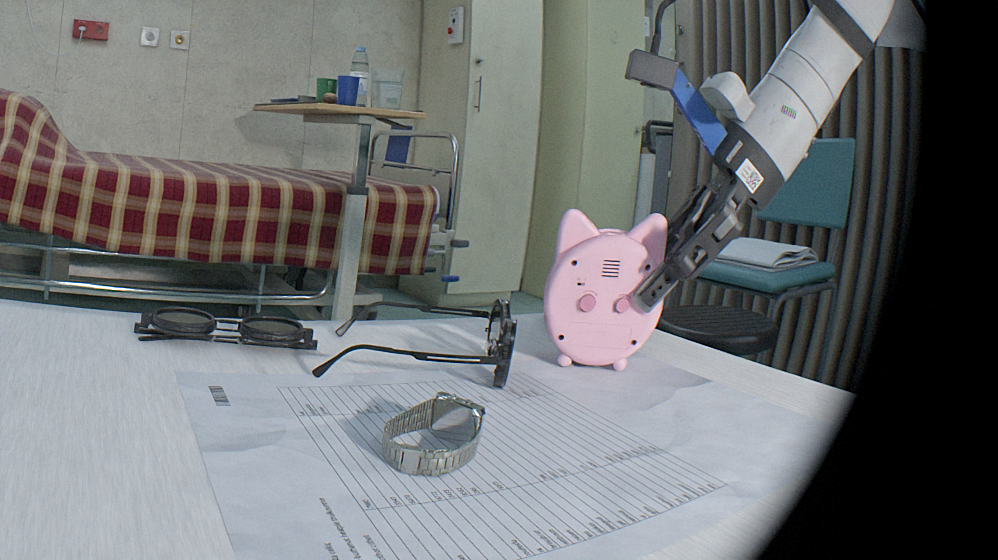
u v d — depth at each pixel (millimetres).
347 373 475
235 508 276
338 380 460
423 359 425
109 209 2208
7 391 397
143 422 374
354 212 2165
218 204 2237
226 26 3433
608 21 3042
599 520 223
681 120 2176
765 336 877
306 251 2237
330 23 3484
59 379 431
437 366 487
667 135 2376
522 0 3056
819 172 1278
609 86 3019
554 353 497
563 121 3177
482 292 3013
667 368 416
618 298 436
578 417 353
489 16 3031
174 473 311
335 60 3474
